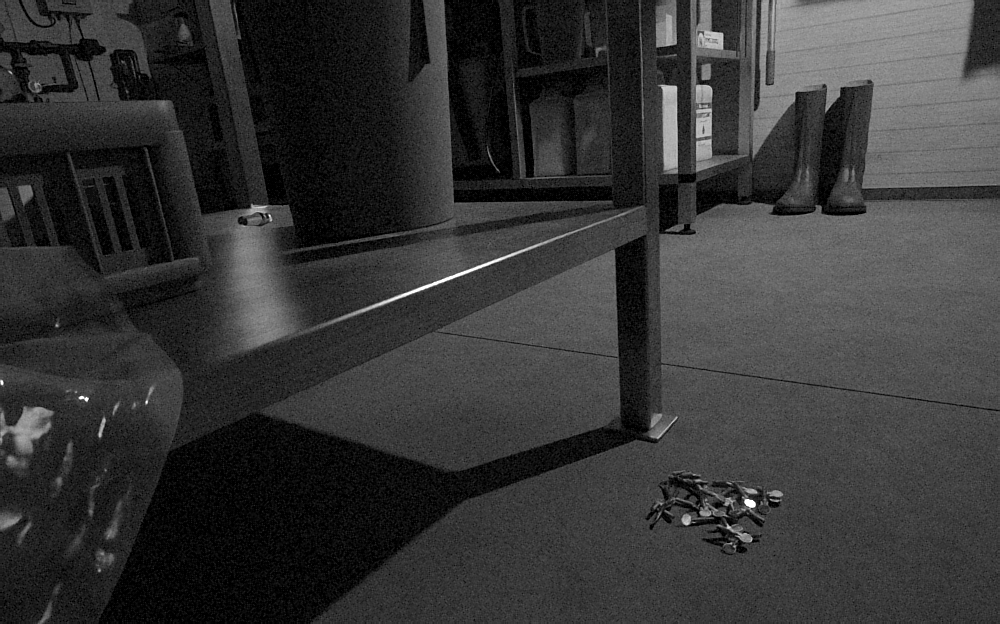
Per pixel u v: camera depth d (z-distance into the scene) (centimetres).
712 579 47.5
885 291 111.5
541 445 69.9
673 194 243.5
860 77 198.1
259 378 29.3
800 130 199.4
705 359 89.2
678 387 81.1
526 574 50.0
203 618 48.5
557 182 197.8
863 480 57.7
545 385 85.8
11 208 37.6
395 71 55.5
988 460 58.9
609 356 94.2
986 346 84.2
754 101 217.6
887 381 76.9
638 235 61.6
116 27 405.1
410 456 70.3
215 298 39.8
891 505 53.9
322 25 52.8
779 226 178.2
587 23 190.0
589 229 53.4
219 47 93.3
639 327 66.5
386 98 55.8
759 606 44.4
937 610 42.6
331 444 74.8
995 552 47.3
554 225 55.1
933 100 189.3
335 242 57.5
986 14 177.0
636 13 57.3
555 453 67.9
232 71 95.3
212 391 27.4
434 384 89.8
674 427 70.9
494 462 67.3
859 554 48.5
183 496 66.3
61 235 40.7
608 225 56.2
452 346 104.9
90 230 36.1
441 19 59.4
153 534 60.1
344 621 46.8
